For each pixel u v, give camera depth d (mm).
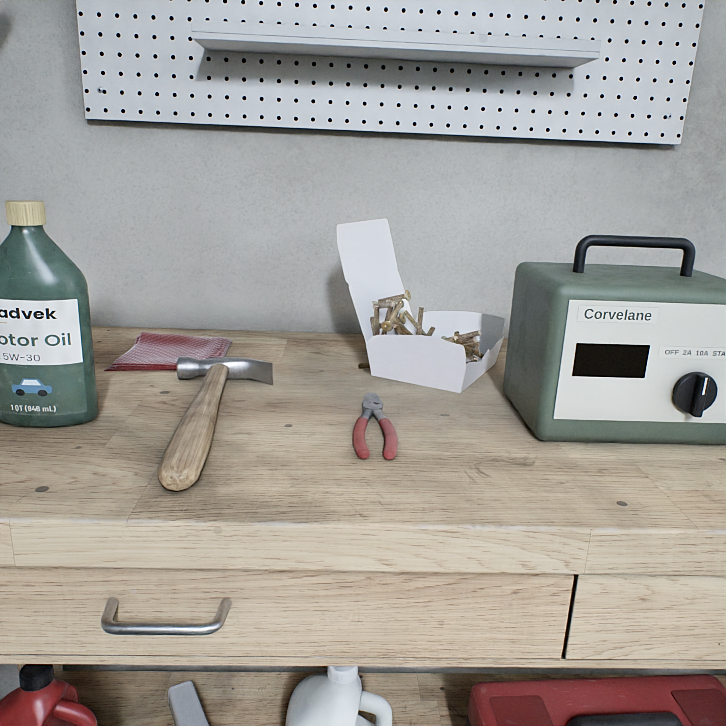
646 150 1022
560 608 594
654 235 1062
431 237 1051
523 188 1033
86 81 946
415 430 704
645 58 963
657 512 555
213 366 816
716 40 979
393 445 644
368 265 912
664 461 653
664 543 532
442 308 1086
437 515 536
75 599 573
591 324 643
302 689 900
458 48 860
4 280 625
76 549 515
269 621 587
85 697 1150
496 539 525
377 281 928
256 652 596
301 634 592
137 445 640
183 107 961
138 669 1277
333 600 583
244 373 832
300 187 1021
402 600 585
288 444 657
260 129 994
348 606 585
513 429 718
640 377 660
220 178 1013
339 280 1066
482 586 584
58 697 857
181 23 928
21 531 509
